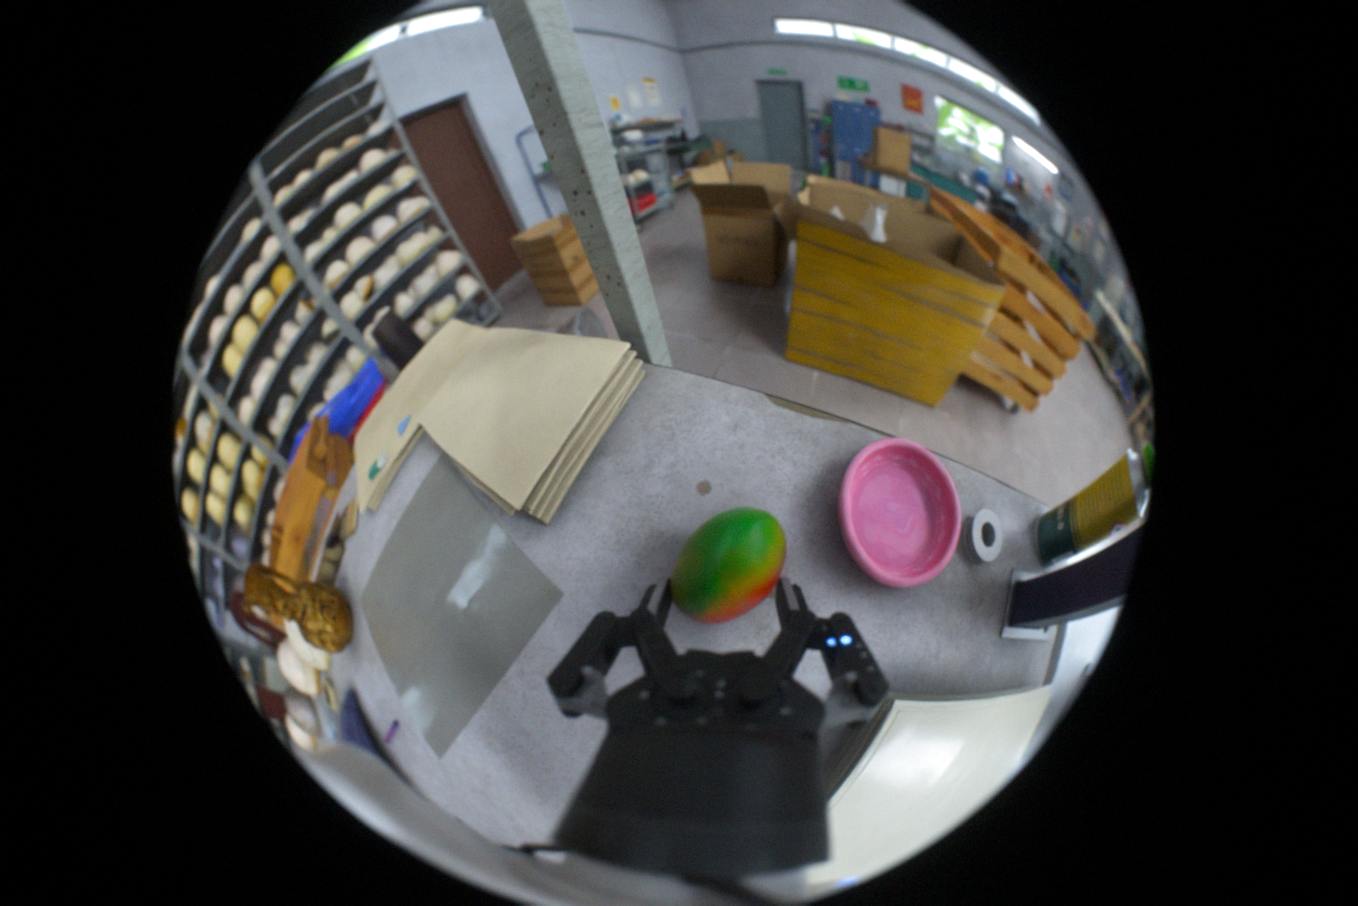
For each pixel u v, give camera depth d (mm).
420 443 364
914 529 167
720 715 65
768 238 1236
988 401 813
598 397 274
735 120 3335
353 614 209
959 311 514
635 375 309
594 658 100
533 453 231
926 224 638
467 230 1902
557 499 241
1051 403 606
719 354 1287
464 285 1637
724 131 3663
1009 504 139
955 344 614
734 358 1256
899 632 134
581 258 1594
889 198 932
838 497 189
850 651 80
